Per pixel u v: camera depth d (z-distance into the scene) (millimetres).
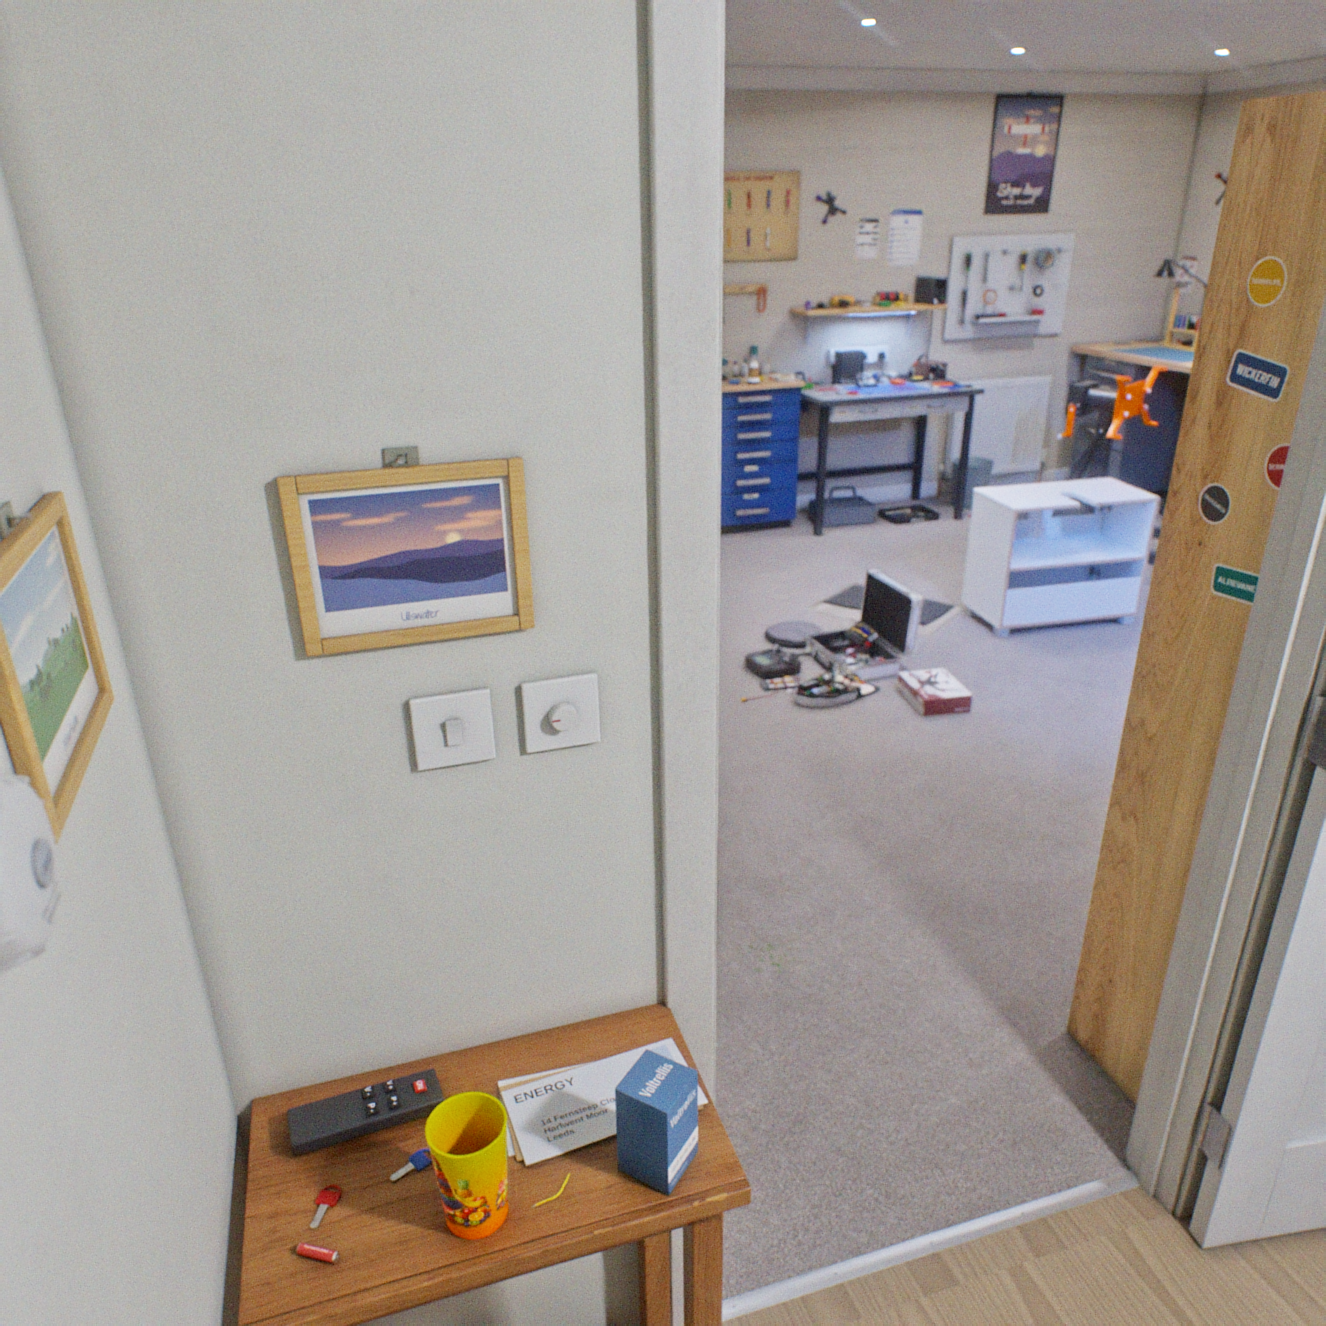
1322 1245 1902
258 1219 1086
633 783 1224
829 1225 1950
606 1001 1342
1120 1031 2213
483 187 930
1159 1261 1876
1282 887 1657
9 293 791
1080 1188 2014
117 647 970
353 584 1027
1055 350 6571
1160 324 6731
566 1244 1057
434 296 953
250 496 971
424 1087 1212
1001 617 4485
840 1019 2438
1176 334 6643
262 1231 1073
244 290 904
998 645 4456
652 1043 1303
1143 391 5255
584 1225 1075
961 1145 2110
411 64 877
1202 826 1759
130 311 885
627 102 939
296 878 1139
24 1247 571
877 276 6025
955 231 6063
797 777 3462
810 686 3989
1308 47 5041
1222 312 1714
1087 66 5599
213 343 913
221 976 1158
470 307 966
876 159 5762
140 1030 864
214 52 834
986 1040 2371
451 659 1095
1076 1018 2355
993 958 2625
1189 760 1918
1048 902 2830
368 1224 1078
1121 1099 2212
